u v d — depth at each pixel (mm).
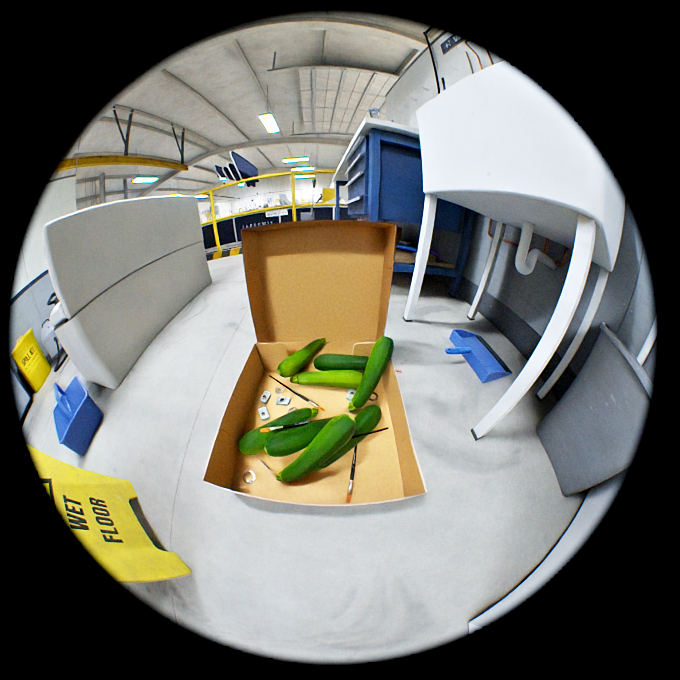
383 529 201
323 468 310
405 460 271
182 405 396
